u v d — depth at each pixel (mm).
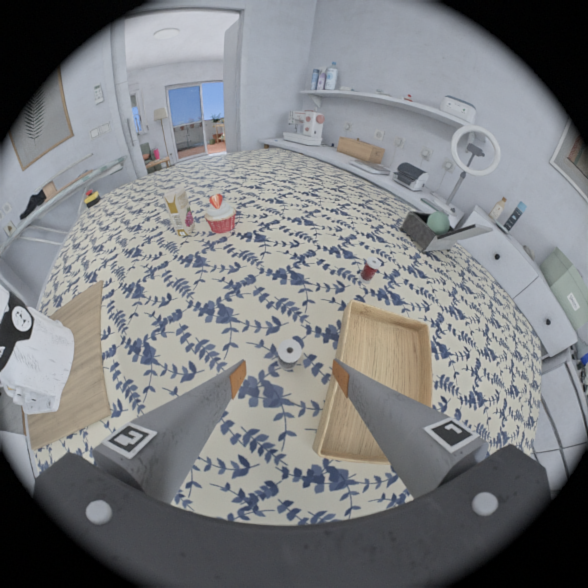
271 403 184
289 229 379
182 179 574
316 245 354
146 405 156
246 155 827
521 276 409
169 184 546
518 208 411
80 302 206
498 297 349
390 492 119
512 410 155
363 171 768
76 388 126
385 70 530
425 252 383
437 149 695
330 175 673
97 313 203
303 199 481
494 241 483
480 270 413
